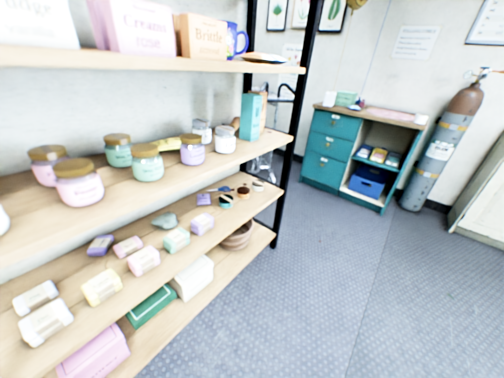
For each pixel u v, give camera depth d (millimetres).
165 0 756
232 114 1242
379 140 2336
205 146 914
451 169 2070
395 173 2359
